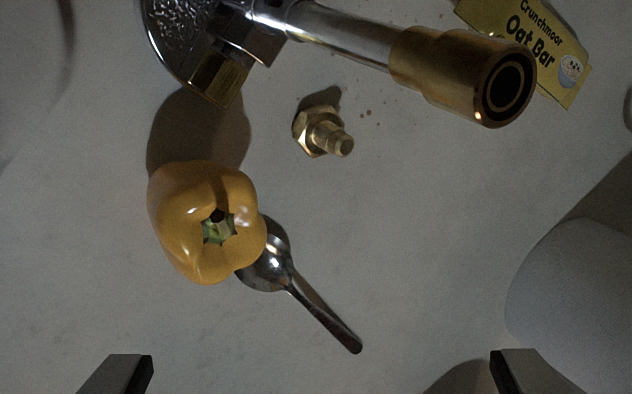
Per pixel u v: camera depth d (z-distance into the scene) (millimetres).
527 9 310
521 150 385
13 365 264
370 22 170
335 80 292
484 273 418
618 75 407
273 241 302
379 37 163
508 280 436
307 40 196
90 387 110
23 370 267
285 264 312
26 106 225
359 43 169
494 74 132
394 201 345
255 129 279
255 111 276
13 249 244
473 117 136
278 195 301
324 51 282
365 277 358
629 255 402
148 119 251
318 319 338
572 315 400
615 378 376
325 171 311
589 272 402
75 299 267
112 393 108
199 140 267
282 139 289
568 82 350
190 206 215
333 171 313
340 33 177
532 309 425
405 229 359
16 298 253
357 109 305
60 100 231
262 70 269
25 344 263
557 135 398
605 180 450
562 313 405
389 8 291
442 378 443
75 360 279
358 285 357
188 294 297
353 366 385
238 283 310
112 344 286
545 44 327
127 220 265
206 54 242
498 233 408
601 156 435
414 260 375
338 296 352
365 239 345
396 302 382
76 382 284
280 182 299
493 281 427
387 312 381
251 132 279
